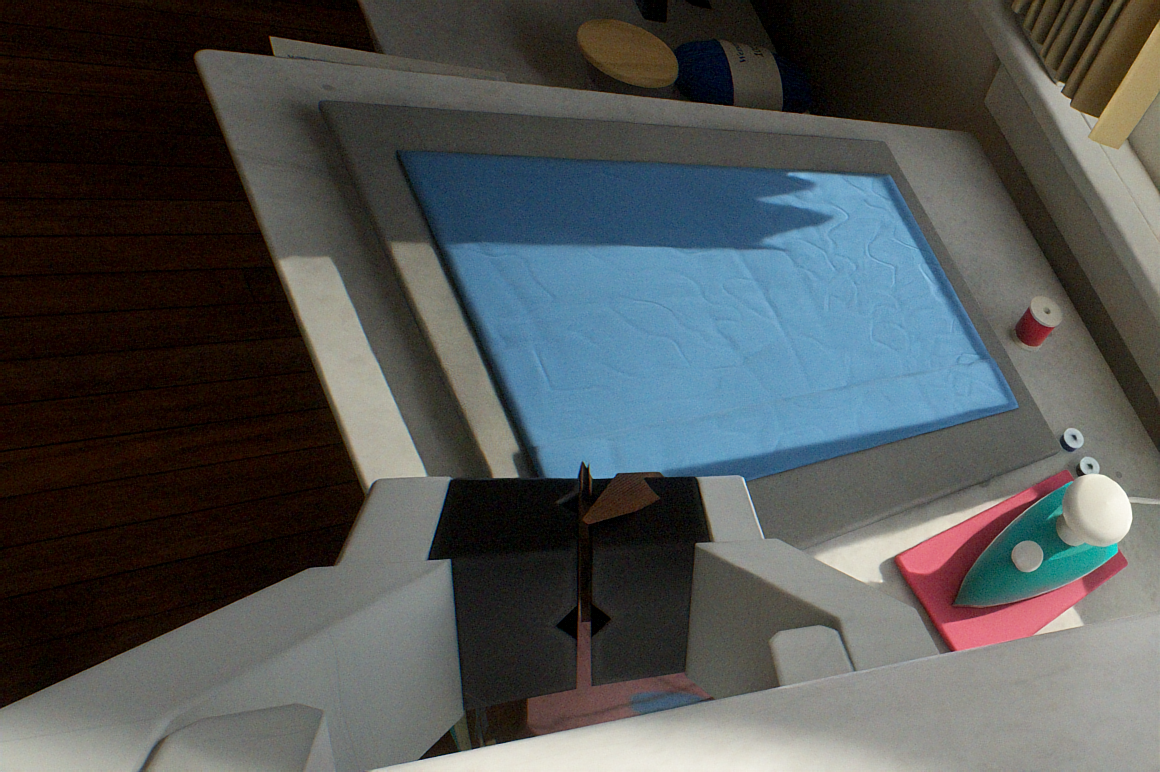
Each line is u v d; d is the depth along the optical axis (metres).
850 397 0.451
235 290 0.837
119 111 0.846
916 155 0.620
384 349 0.330
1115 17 0.489
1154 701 0.053
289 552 0.767
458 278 0.350
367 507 0.056
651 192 0.434
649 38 0.688
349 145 0.348
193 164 0.866
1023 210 0.744
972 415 0.507
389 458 0.313
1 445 0.682
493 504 0.061
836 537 0.420
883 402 0.464
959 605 0.438
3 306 0.723
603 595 0.063
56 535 0.678
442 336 0.336
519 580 0.058
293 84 0.356
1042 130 0.629
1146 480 0.609
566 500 0.066
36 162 0.784
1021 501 0.507
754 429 0.403
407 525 0.056
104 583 0.682
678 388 0.390
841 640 0.059
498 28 0.687
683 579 0.067
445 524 0.057
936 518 0.467
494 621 0.058
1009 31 0.631
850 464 0.434
